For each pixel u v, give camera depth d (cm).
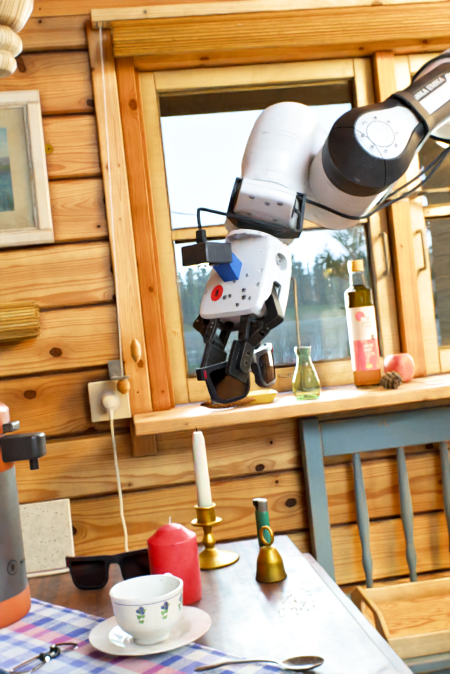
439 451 187.5
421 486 185.2
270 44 171.2
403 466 179.8
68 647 92.4
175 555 101.9
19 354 173.4
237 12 173.1
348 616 92.9
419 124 93.6
